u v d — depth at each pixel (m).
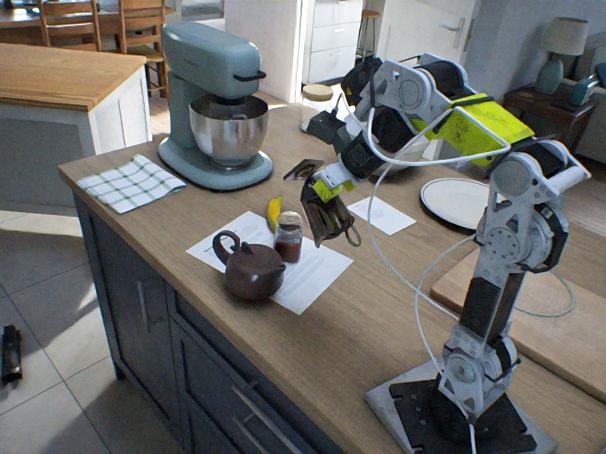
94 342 1.892
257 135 1.155
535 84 3.535
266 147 1.431
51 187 2.194
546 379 0.783
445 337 0.843
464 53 2.561
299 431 0.831
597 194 3.319
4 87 1.685
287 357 0.777
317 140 1.505
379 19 5.388
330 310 0.876
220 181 1.178
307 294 0.906
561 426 0.711
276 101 4.341
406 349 0.812
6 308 2.003
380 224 1.128
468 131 0.494
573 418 0.725
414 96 0.523
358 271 0.977
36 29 3.236
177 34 1.131
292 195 1.209
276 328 0.828
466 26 2.487
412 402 0.696
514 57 3.160
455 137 0.508
